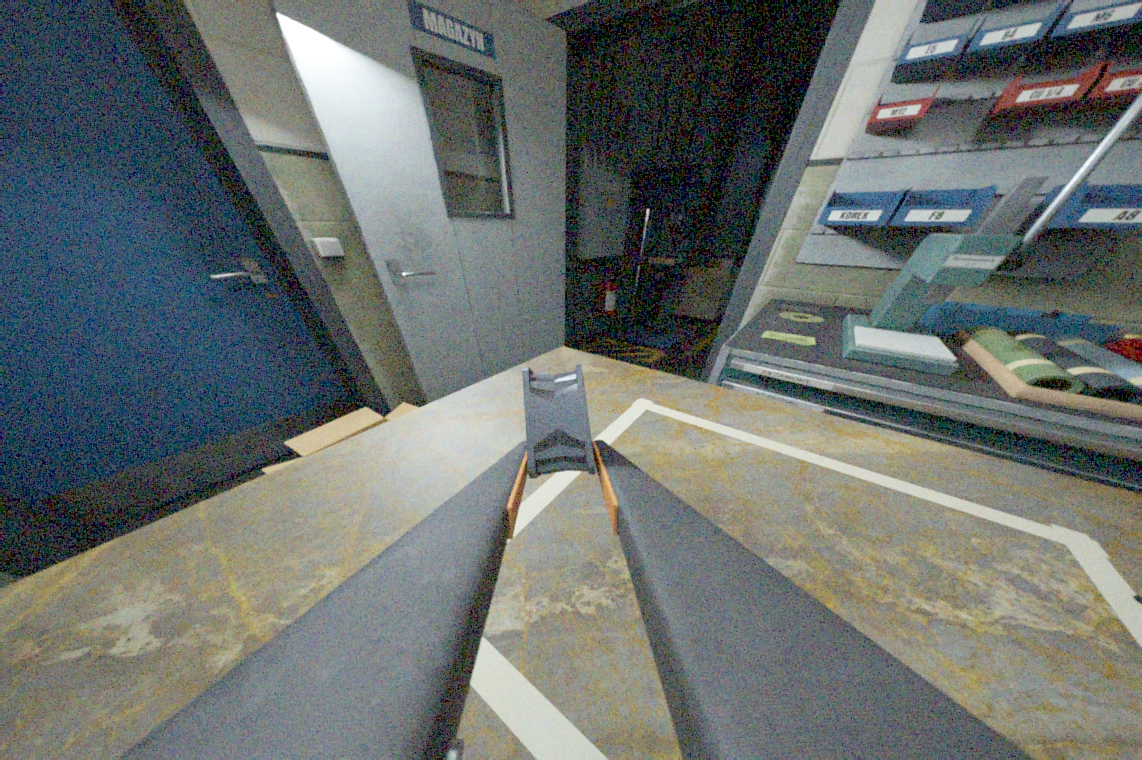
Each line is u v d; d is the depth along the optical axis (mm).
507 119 1126
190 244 976
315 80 789
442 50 920
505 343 1641
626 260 2748
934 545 341
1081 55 648
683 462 454
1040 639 263
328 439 1256
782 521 365
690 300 3525
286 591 288
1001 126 741
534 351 1820
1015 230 806
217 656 244
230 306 1102
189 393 1113
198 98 765
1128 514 382
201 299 1042
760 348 692
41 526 933
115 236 869
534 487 406
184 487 1210
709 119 2849
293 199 969
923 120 798
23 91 703
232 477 1322
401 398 1564
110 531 1086
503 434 507
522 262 1466
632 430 523
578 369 130
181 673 235
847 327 768
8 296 788
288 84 866
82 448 979
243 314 1136
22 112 712
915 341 643
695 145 2849
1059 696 231
